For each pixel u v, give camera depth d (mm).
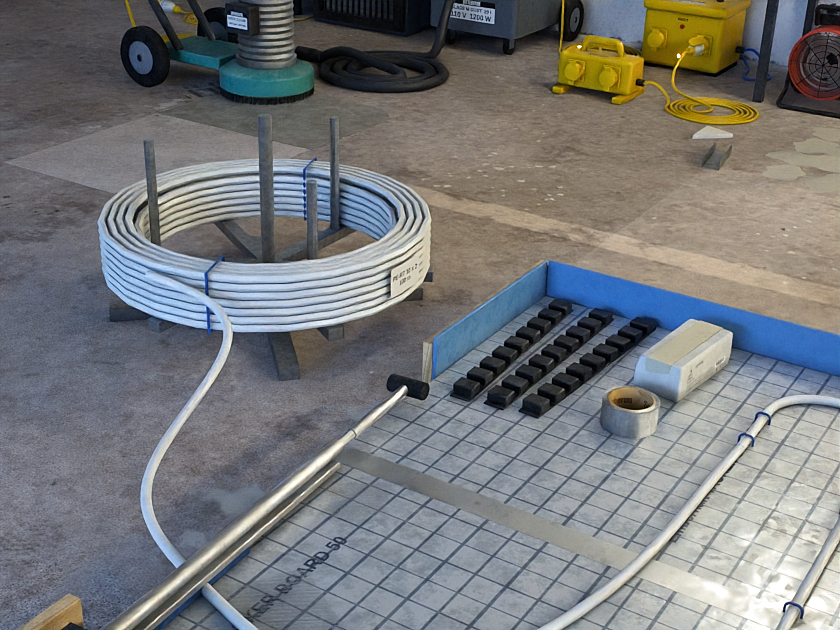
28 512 1927
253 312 2255
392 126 3807
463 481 1947
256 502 1967
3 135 3616
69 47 4576
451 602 1679
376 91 4136
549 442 2060
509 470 1979
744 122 3927
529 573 1741
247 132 3709
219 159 3476
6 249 2858
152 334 2489
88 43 4640
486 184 3353
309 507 1871
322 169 2764
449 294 2702
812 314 2660
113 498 1967
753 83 4382
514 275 2805
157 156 3484
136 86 4130
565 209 3196
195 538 1876
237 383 2316
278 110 3925
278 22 3936
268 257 2556
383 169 3441
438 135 3738
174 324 2343
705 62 4429
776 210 3230
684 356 2205
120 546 1855
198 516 1929
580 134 3785
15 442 2110
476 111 3979
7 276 2723
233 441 2130
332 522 1838
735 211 3216
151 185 2502
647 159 3583
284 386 2310
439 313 2614
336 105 3994
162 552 1844
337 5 4994
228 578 1713
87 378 2318
